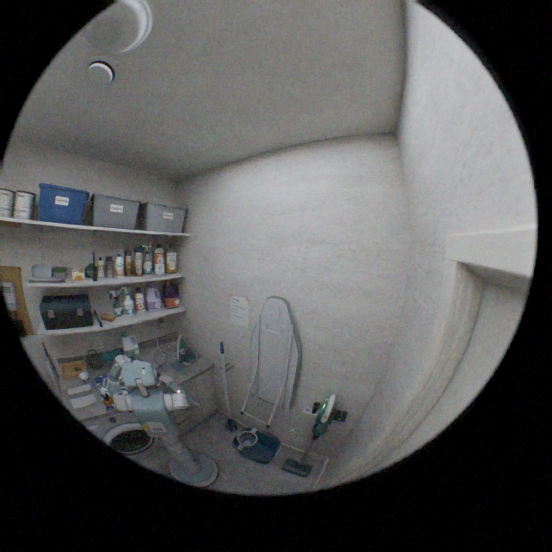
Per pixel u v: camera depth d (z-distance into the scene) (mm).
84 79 212
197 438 647
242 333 970
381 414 270
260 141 863
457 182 192
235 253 1044
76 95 254
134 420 388
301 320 780
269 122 689
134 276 1021
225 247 1095
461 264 179
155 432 271
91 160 784
